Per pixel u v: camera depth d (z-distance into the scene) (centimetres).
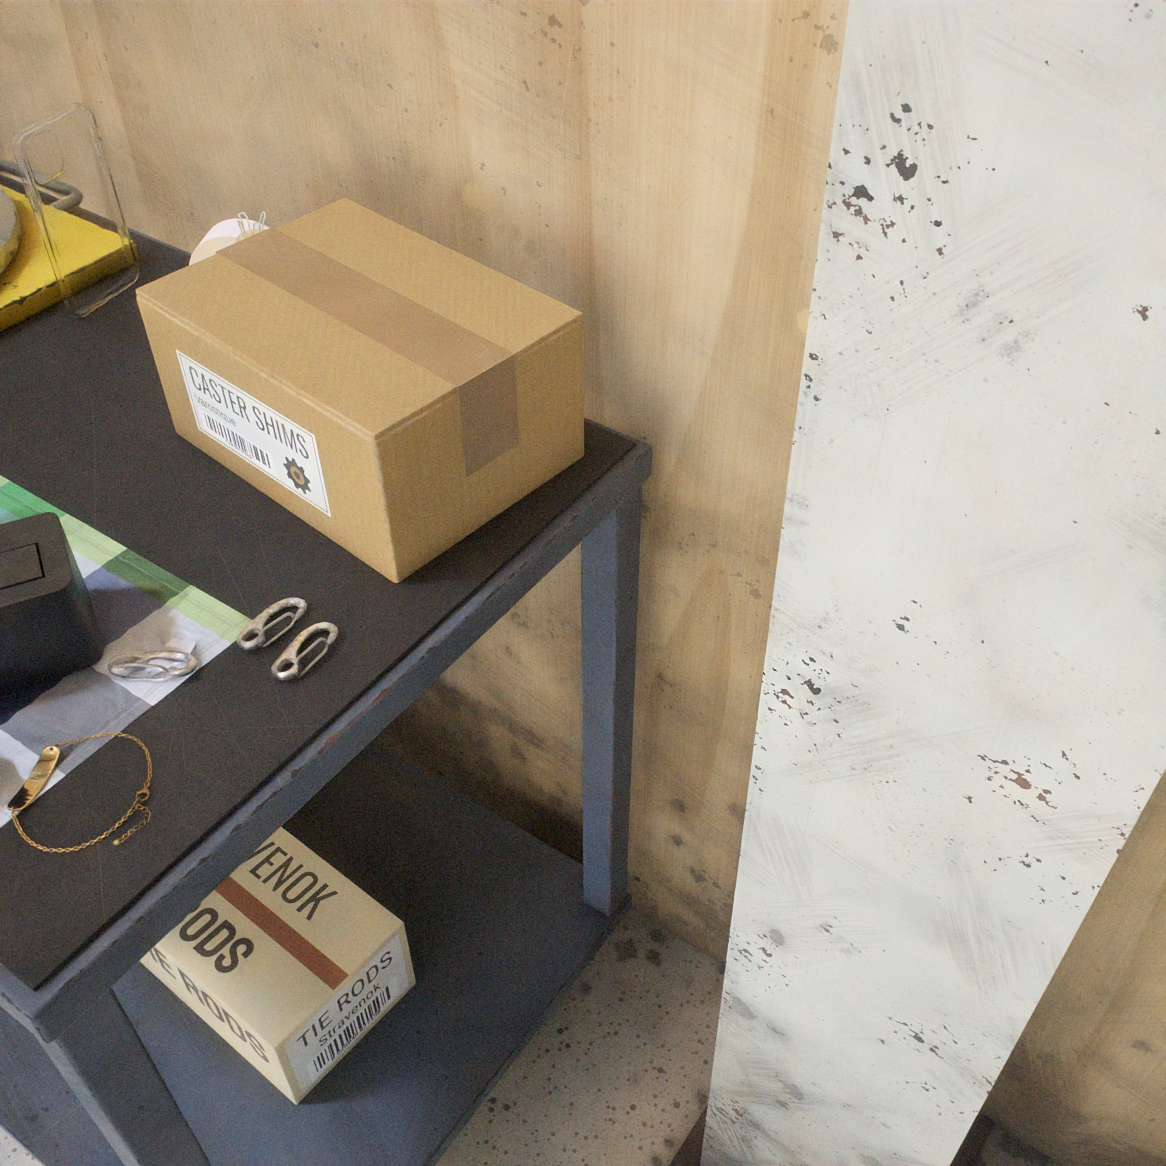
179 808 65.5
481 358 75.3
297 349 75.9
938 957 75.1
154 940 62.8
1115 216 41.2
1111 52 38.2
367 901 117.8
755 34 73.0
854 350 50.8
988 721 59.8
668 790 127.7
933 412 50.4
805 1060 94.6
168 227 119.7
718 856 129.7
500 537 81.4
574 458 86.7
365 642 74.4
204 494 84.2
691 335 89.6
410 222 99.6
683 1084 133.0
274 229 86.7
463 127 90.4
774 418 89.7
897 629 59.5
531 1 80.6
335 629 74.1
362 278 82.0
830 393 52.9
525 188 90.4
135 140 114.4
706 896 136.1
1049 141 41.0
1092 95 39.3
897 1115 91.4
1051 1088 119.8
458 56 86.7
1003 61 40.2
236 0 96.1
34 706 70.3
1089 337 44.5
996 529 52.3
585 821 120.6
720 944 140.6
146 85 108.7
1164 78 37.8
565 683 127.0
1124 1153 119.2
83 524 81.7
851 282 48.9
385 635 74.8
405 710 151.6
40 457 87.0
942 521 53.7
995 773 61.8
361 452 71.5
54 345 97.2
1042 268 43.9
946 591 56.1
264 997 110.6
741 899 84.8
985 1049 78.5
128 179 118.8
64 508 83.0
